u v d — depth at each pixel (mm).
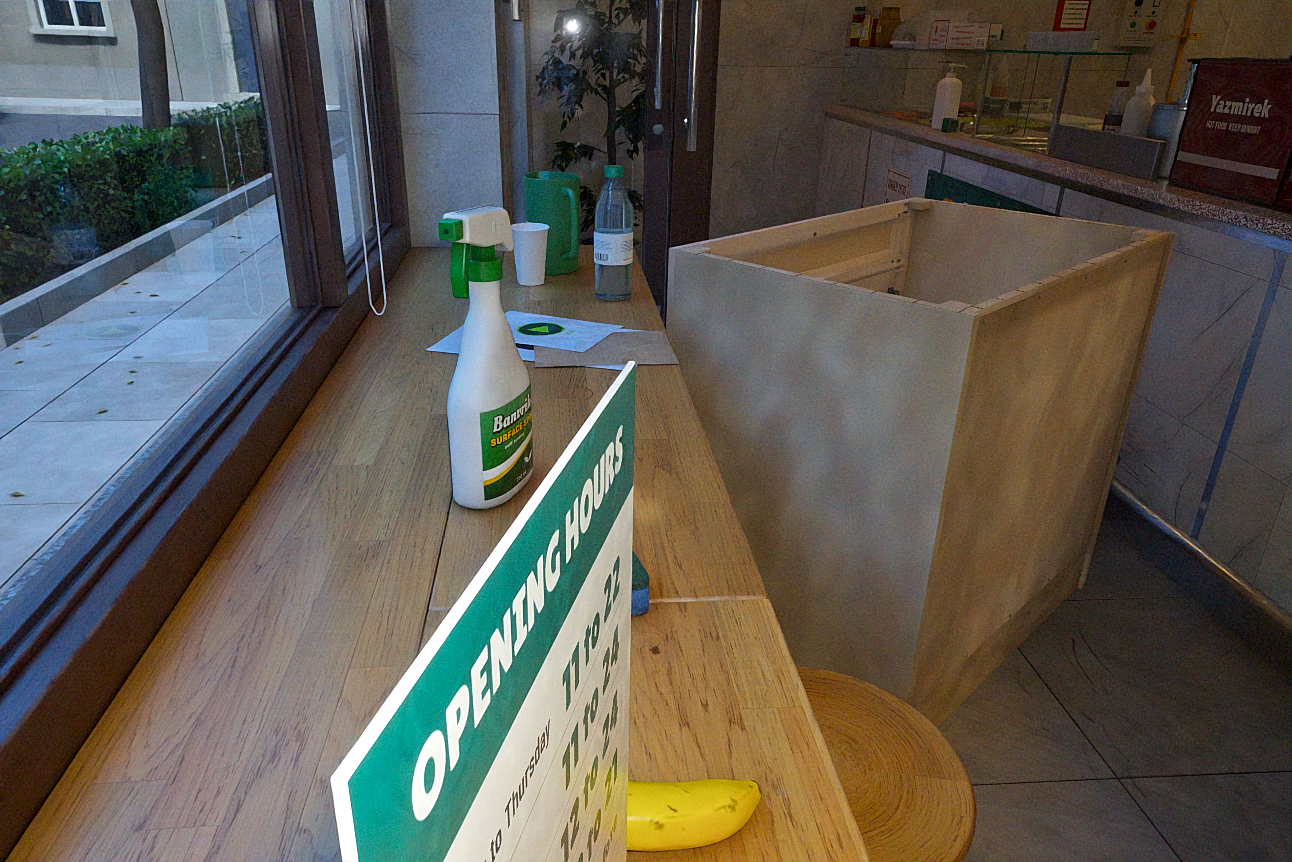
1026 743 1755
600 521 302
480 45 1720
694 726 583
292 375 1010
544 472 915
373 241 1609
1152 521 2223
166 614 680
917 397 1411
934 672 1681
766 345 1593
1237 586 1955
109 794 524
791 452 1620
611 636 341
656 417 1053
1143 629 2106
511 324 1369
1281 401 1946
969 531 1591
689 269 1671
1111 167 2625
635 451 965
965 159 3395
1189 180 2353
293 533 795
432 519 822
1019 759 1716
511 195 2224
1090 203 2614
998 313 1392
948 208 2220
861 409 1490
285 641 655
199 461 800
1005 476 1638
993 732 1781
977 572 1686
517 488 864
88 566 631
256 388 963
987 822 1577
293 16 1099
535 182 1596
